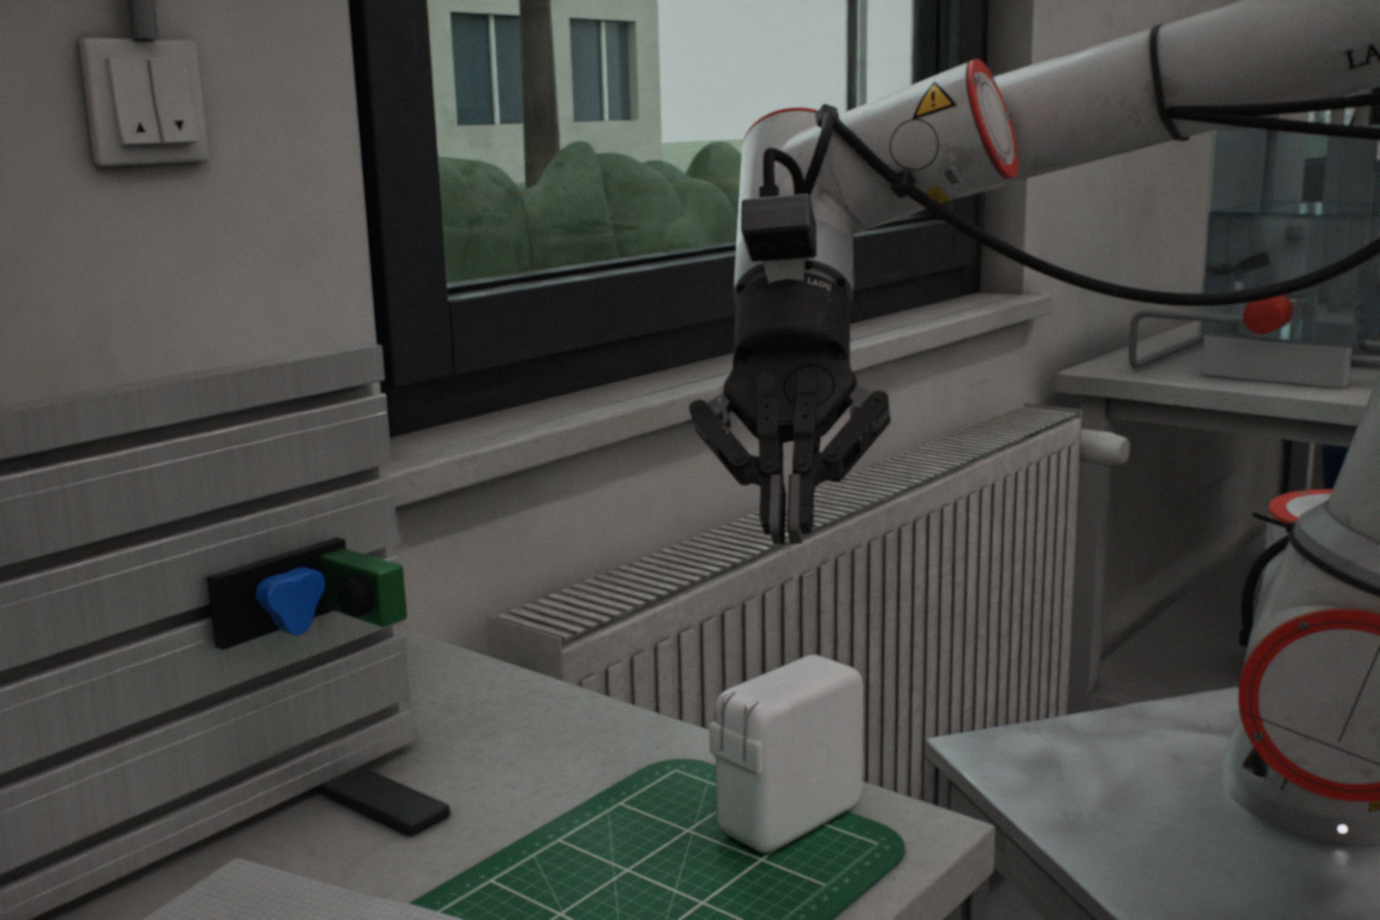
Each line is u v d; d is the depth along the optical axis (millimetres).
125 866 701
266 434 731
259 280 1016
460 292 1281
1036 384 2111
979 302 1961
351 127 1060
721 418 848
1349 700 767
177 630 706
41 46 868
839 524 1462
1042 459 1837
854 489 1563
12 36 854
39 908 668
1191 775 1009
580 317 1364
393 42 1140
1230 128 1935
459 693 932
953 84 851
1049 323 2117
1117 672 2281
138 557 683
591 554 1352
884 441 1771
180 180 955
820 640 1451
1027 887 946
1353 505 770
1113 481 2421
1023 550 1834
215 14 958
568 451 1254
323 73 1034
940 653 1676
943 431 1894
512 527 1260
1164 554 2689
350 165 1064
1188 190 2510
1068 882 888
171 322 965
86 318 916
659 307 1457
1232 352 2004
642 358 1478
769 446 823
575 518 1326
